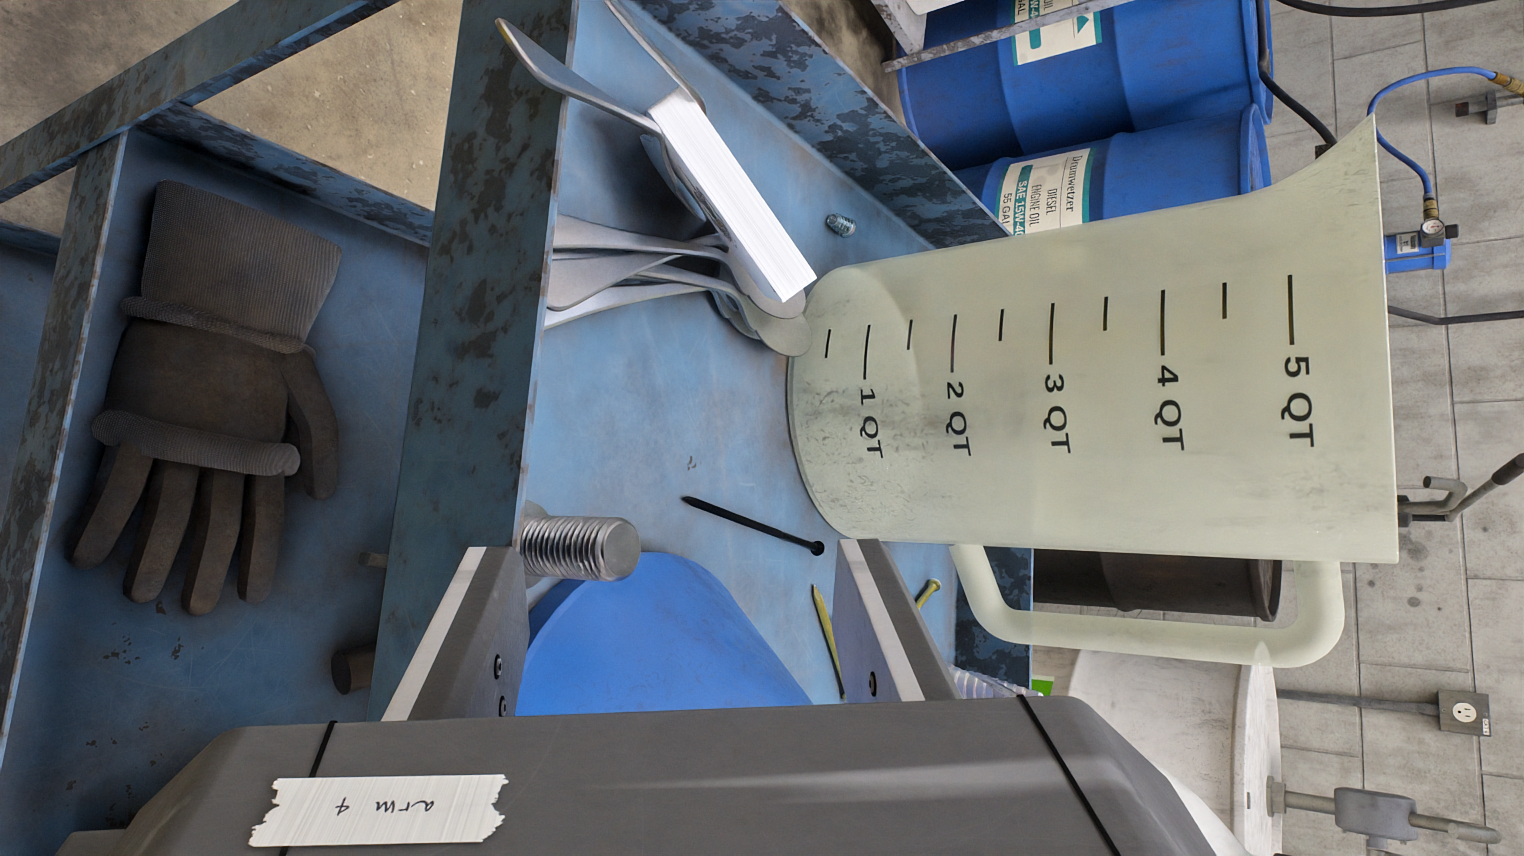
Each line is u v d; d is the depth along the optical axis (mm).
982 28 2411
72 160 598
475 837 81
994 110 2452
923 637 130
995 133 2499
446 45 1297
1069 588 1991
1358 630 2034
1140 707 1589
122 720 518
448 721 94
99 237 473
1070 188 2108
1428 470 2057
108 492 496
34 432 475
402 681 117
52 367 478
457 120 305
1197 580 1812
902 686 118
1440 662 1936
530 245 271
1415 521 2040
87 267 475
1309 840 1963
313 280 599
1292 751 2030
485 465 265
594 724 94
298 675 602
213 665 559
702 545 410
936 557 622
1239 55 2125
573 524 278
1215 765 1477
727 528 426
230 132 534
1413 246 2072
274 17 391
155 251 527
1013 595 621
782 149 482
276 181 600
